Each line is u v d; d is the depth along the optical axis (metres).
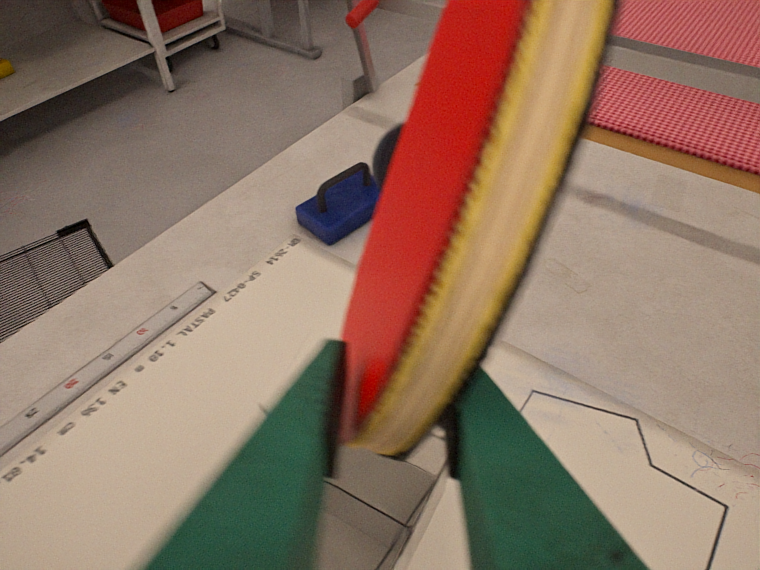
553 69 0.072
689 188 0.877
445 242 0.075
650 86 1.091
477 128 0.076
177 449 0.594
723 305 0.709
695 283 0.736
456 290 0.079
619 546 0.066
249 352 0.681
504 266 0.077
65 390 0.649
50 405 0.635
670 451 0.575
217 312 0.727
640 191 0.876
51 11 3.024
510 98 0.071
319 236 0.808
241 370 0.662
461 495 0.093
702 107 1.030
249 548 0.066
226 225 0.850
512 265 0.077
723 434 0.586
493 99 0.072
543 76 0.072
